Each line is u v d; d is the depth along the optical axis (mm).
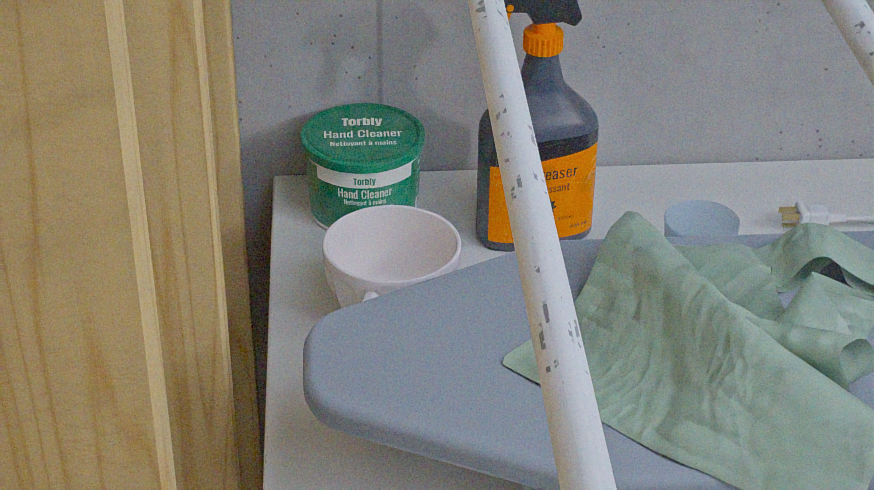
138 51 1165
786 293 1279
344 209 1516
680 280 1181
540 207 427
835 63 1605
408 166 1510
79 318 795
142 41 1161
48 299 788
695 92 1612
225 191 1595
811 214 1534
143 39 1160
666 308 1180
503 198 1482
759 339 1117
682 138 1641
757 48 1589
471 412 1155
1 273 777
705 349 1138
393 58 1568
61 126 735
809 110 1633
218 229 1279
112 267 780
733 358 1120
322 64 1567
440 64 1575
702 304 1153
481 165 1483
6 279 780
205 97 1193
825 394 1095
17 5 701
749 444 1101
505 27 518
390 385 1180
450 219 1564
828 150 1661
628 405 1153
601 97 1608
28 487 854
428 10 1542
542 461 1113
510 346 1219
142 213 790
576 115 1457
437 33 1556
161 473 856
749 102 1623
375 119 1552
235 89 1552
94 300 790
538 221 422
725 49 1588
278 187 1610
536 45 1417
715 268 1271
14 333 798
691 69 1597
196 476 1395
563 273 405
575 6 1407
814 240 1280
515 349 1212
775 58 1597
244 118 1594
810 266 1285
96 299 790
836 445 1087
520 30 1561
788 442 1094
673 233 1547
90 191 755
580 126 1459
